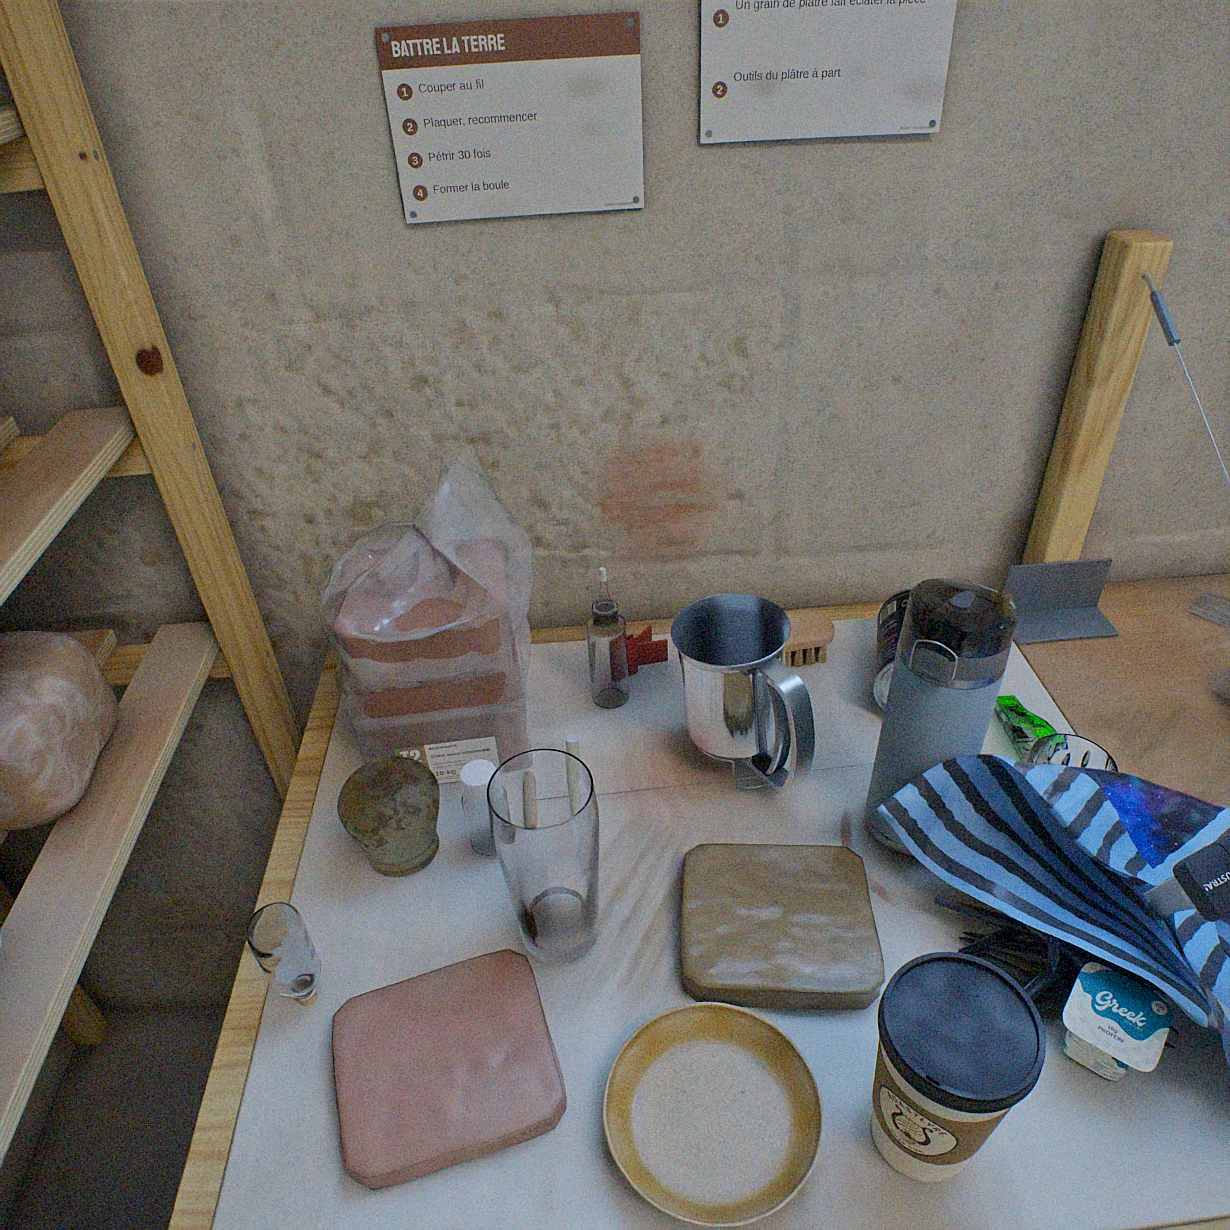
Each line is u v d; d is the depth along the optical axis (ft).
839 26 2.336
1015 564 3.477
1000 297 2.836
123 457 2.757
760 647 2.775
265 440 2.956
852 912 2.314
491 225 2.598
